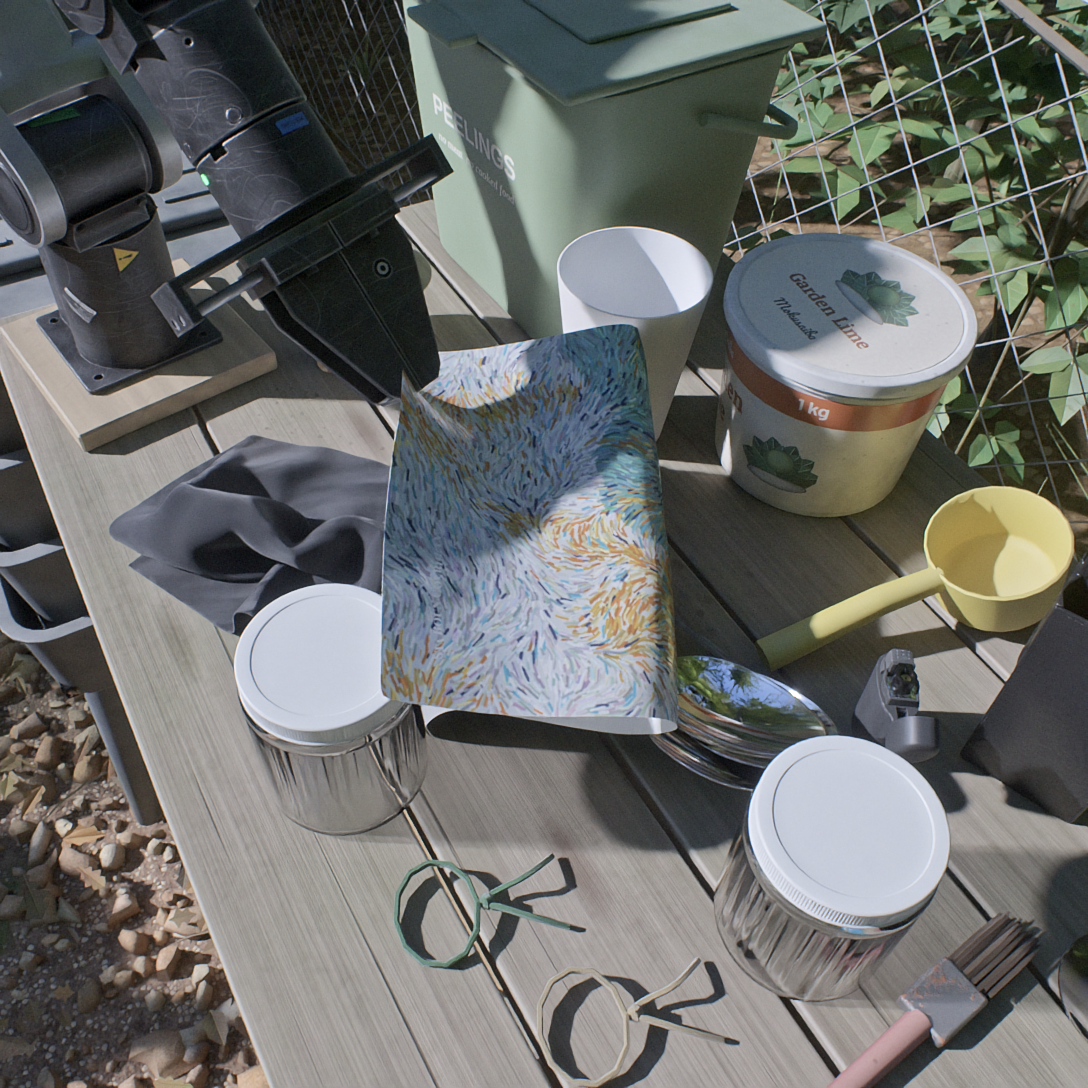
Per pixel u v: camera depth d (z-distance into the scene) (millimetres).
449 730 514
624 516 500
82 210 568
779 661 531
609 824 485
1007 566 574
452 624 443
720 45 566
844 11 1254
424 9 587
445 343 705
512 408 530
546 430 525
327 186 448
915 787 397
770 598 574
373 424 653
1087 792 466
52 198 547
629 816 488
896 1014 432
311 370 684
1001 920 452
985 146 1553
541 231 626
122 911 1254
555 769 502
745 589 578
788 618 566
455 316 724
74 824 1342
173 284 427
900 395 529
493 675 439
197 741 504
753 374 562
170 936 1254
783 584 581
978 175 1941
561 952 446
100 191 569
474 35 570
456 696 427
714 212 662
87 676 1066
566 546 486
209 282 742
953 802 498
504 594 462
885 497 626
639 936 451
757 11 597
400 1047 417
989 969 437
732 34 576
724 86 586
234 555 563
